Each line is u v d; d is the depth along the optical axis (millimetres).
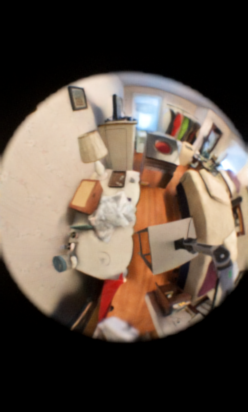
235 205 595
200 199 663
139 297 678
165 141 799
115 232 423
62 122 137
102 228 391
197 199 712
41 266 134
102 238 400
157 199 1377
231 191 616
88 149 287
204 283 229
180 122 652
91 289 581
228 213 538
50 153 189
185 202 990
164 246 432
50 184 255
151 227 485
